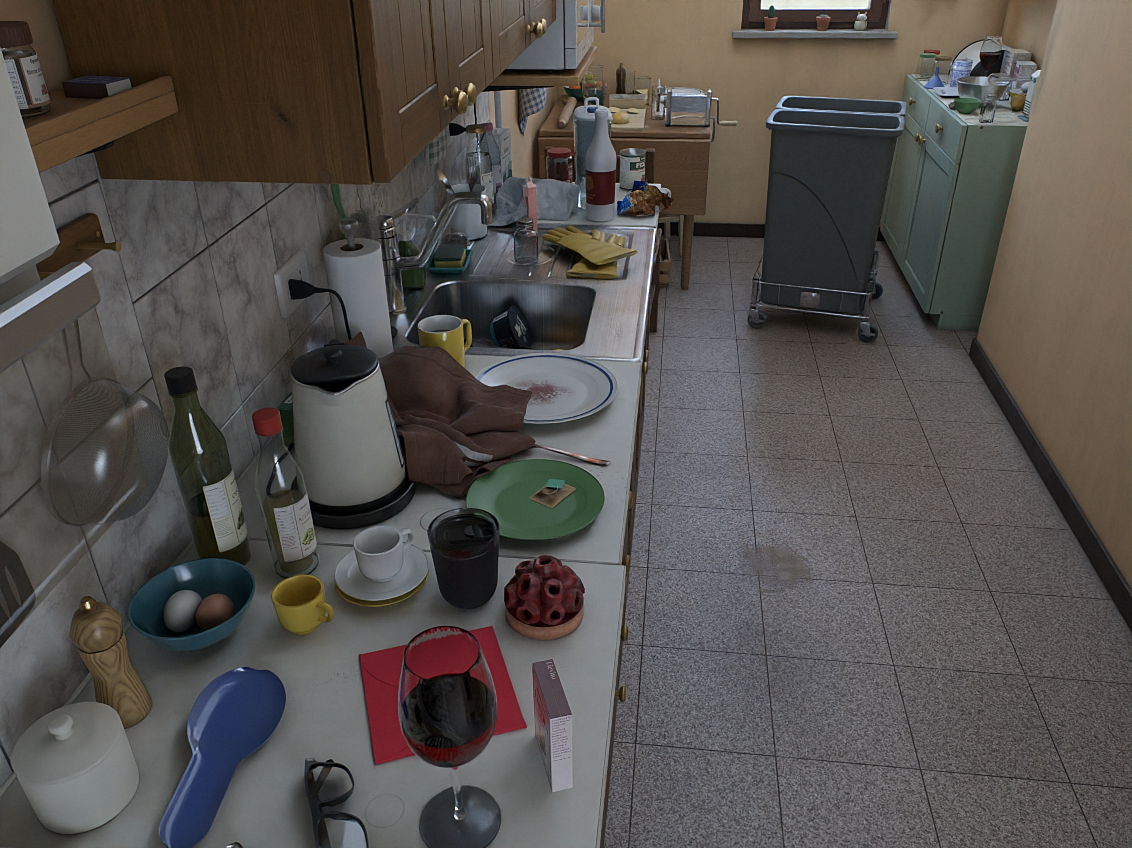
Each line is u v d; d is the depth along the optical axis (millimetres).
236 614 1056
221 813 891
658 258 3787
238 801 903
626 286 2050
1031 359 3113
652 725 2110
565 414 1522
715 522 2776
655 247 2455
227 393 1347
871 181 3518
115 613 944
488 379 1631
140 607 1086
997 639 2332
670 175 4021
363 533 1162
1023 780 1966
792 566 2592
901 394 3450
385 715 989
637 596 2493
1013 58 3927
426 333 1626
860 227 3618
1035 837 1849
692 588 2518
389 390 1520
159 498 1178
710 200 4936
